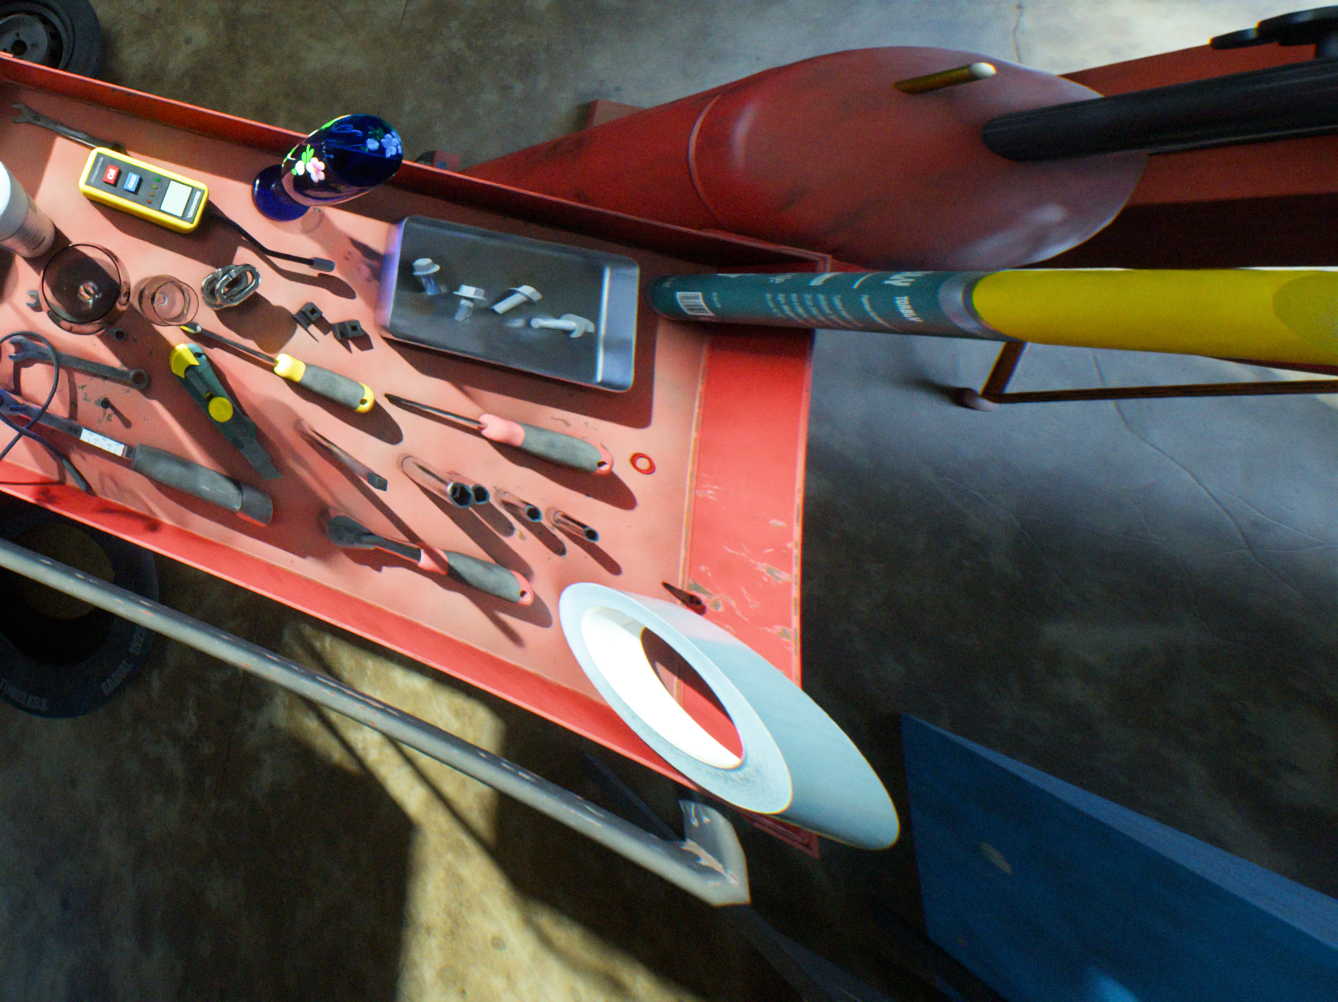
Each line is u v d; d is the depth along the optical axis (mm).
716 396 399
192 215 435
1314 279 240
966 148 500
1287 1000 788
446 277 437
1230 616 1002
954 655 1006
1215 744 978
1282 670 990
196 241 463
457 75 1263
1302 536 1016
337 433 424
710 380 405
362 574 404
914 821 973
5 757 1085
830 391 1083
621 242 432
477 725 1028
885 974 949
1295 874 954
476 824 1004
